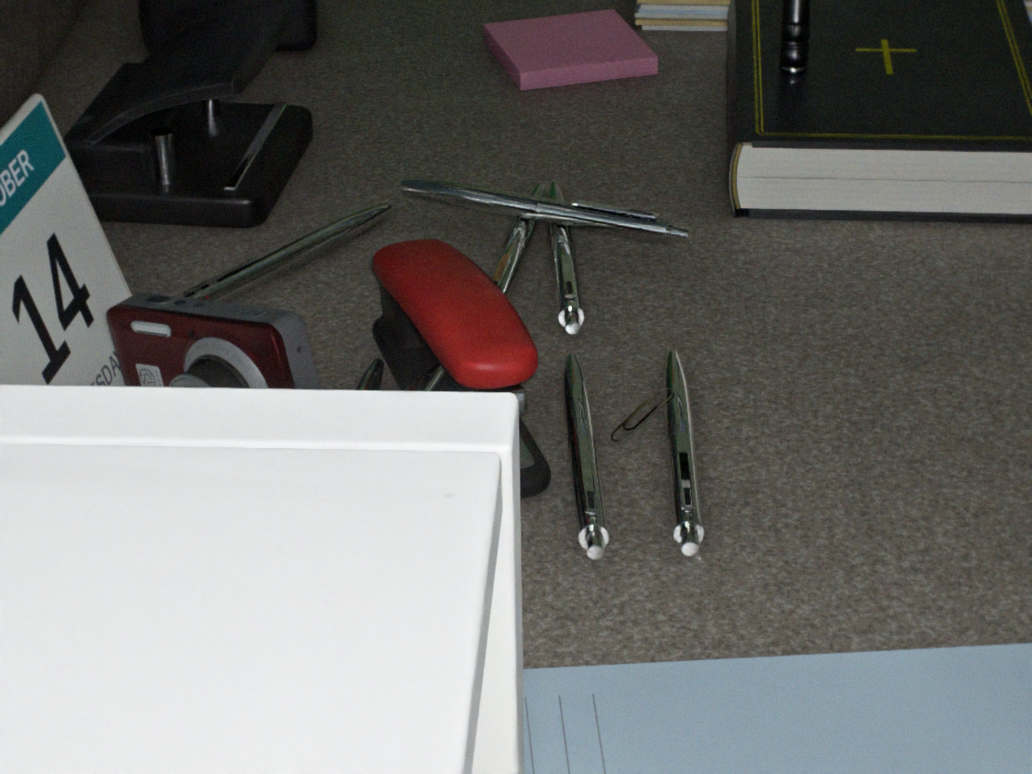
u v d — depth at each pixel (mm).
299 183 1087
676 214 1050
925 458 858
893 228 1033
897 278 989
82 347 865
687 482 821
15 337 818
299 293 985
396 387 911
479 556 213
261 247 1026
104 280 893
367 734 190
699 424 882
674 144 1121
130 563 213
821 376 914
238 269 984
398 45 1245
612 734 709
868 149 1023
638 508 830
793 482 844
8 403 239
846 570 793
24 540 216
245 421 235
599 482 829
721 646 755
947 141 1022
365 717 192
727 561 799
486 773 251
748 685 730
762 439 872
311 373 821
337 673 197
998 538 809
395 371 910
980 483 842
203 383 809
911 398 898
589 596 781
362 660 199
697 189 1074
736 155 1033
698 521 804
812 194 1040
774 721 714
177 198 1039
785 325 953
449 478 225
